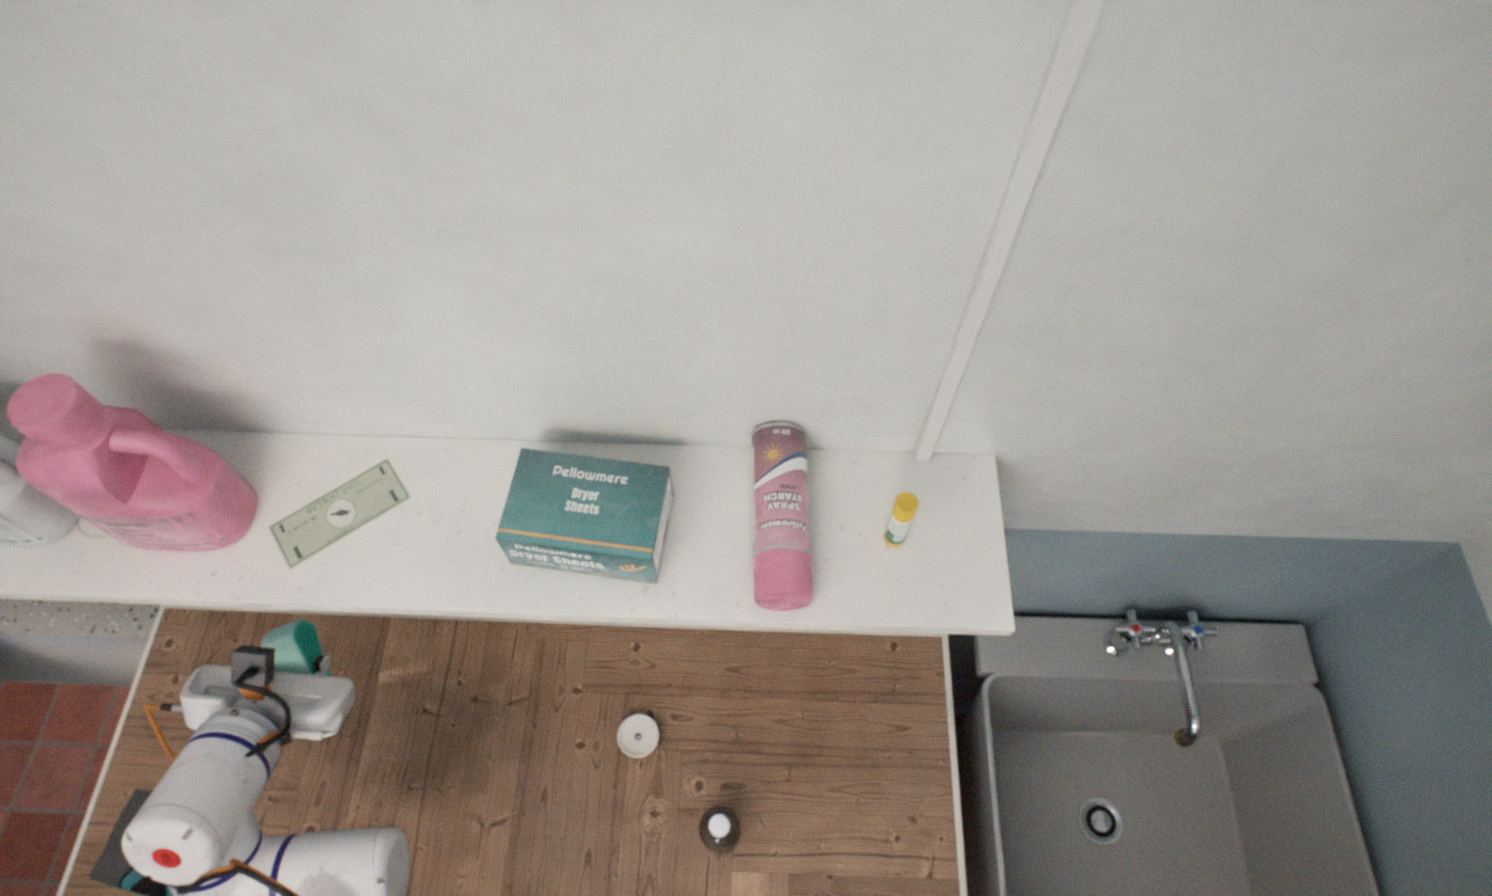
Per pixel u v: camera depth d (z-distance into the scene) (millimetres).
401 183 741
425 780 1447
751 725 1489
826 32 605
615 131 686
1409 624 1375
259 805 1428
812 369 959
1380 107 640
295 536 1052
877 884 1372
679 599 1015
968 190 726
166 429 1124
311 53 632
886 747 1472
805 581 968
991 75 630
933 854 1393
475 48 625
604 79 644
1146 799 1739
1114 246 776
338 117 682
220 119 687
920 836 1405
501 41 619
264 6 601
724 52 621
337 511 1067
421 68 641
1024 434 1061
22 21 617
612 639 1561
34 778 2264
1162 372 939
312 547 1045
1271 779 1623
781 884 1373
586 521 981
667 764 1459
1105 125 663
